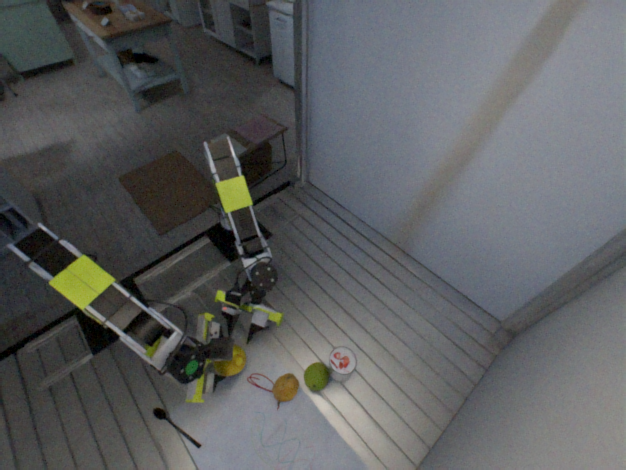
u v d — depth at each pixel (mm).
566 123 548
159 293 1000
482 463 457
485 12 551
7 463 724
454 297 971
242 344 890
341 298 976
